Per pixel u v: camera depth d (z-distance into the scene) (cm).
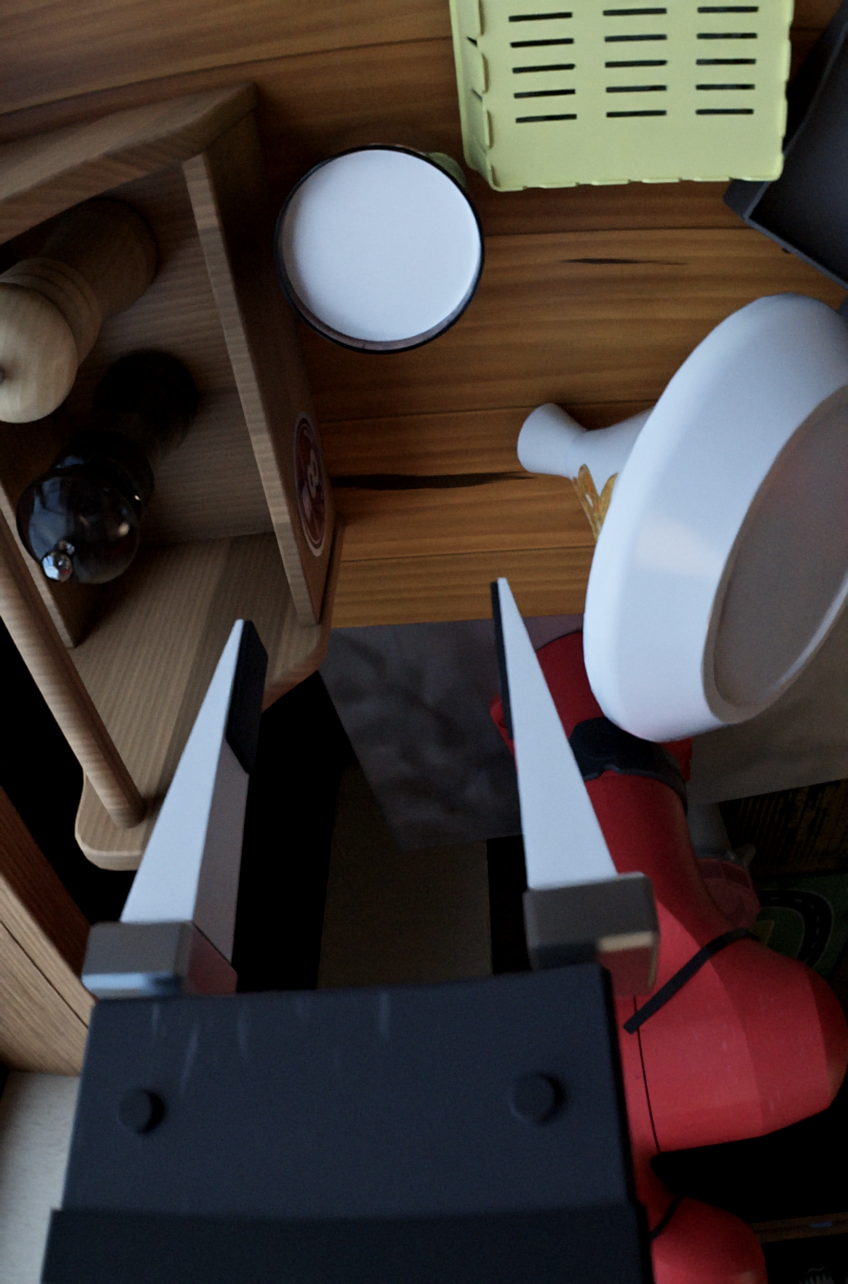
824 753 81.0
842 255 39.1
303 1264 9.4
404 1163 10.1
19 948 55.7
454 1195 9.7
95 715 32.3
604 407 46.1
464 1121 10.3
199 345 43.0
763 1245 263.1
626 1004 50.3
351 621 56.9
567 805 14.3
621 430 39.0
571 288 41.8
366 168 29.3
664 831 59.0
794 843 194.7
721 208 38.5
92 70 34.9
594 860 13.5
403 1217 9.6
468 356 44.5
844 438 33.3
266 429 36.5
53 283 30.8
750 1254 43.8
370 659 74.7
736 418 29.4
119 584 49.1
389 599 55.6
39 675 29.9
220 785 16.5
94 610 47.6
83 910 66.0
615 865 56.9
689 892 54.8
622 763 62.5
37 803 60.2
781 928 219.6
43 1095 70.8
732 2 25.3
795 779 83.7
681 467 29.6
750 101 27.6
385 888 156.5
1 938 55.0
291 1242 9.6
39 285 30.4
